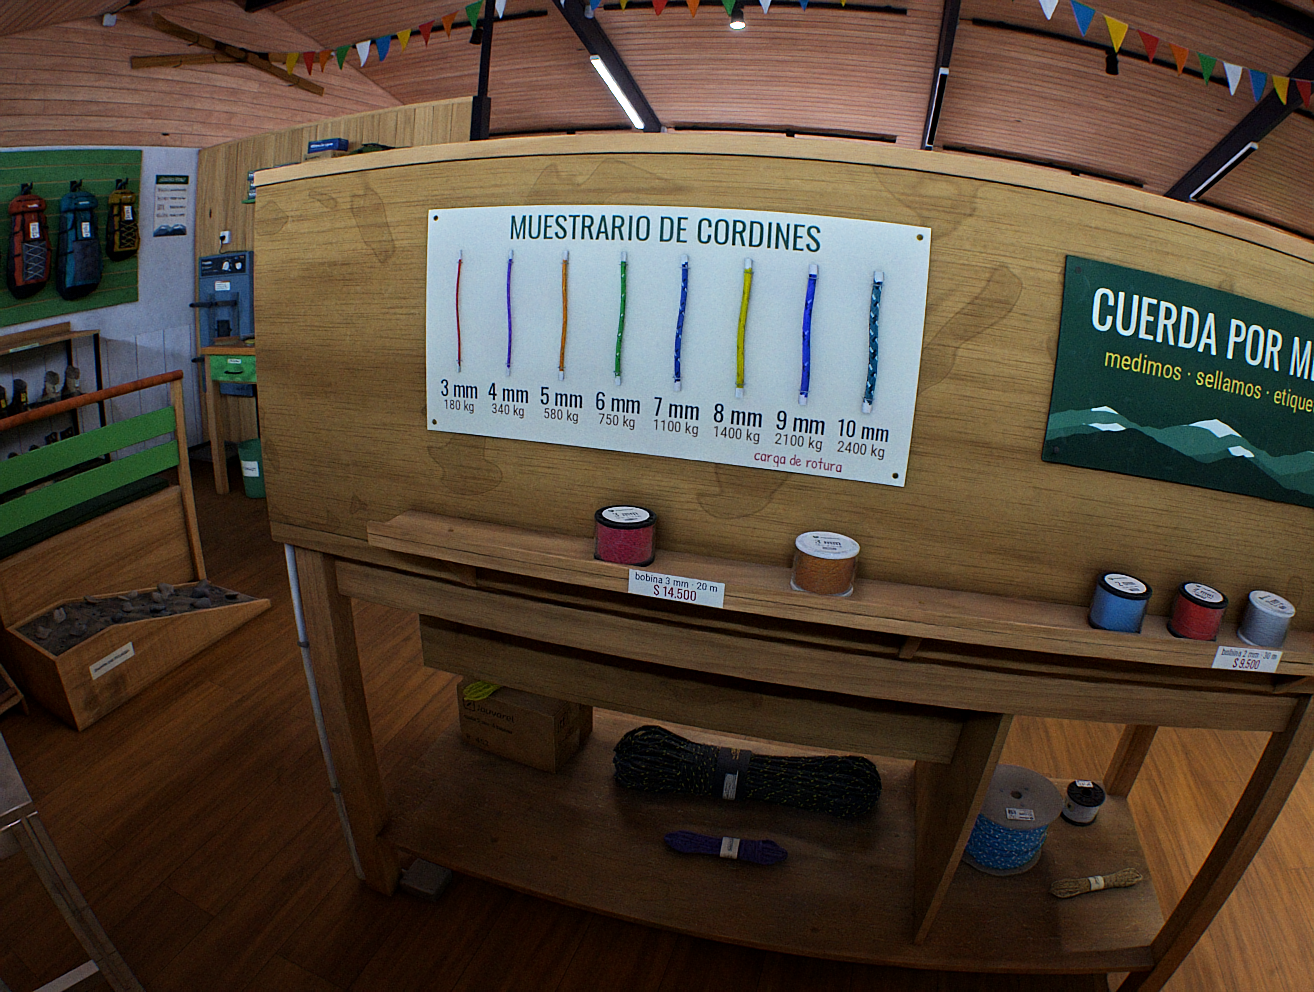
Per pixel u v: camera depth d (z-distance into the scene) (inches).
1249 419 26.78
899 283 30.30
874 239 30.01
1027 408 30.40
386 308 37.55
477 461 38.73
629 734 65.73
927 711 48.70
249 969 44.45
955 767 47.51
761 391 33.46
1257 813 32.76
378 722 80.93
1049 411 29.94
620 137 31.53
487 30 128.33
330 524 42.99
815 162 29.79
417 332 37.46
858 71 186.67
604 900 49.68
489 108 135.73
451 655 58.46
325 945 49.04
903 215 29.48
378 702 84.82
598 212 32.90
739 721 52.94
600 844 55.62
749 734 53.06
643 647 41.88
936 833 48.15
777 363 32.87
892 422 32.22
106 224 131.14
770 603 32.12
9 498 106.38
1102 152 194.15
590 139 31.91
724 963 51.98
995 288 29.28
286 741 74.81
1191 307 26.37
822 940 45.98
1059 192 26.96
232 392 165.93
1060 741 80.62
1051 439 30.23
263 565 118.93
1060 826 55.77
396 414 39.29
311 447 41.70
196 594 97.37
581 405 36.02
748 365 33.26
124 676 75.45
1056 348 29.22
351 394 39.77
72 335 117.05
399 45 190.97
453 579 41.48
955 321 30.25
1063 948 42.16
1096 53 140.38
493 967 50.02
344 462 41.28
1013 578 32.81
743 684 51.91
